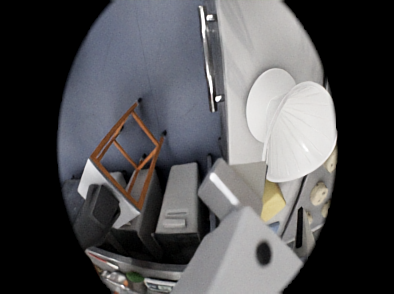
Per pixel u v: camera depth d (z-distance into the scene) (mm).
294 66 165
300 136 160
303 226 65
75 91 1036
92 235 448
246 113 196
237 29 152
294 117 166
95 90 1051
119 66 969
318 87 98
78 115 1166
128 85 1050
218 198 56
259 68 174
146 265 634
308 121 145
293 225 377
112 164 1465
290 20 134
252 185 62
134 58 948
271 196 237
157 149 1035
